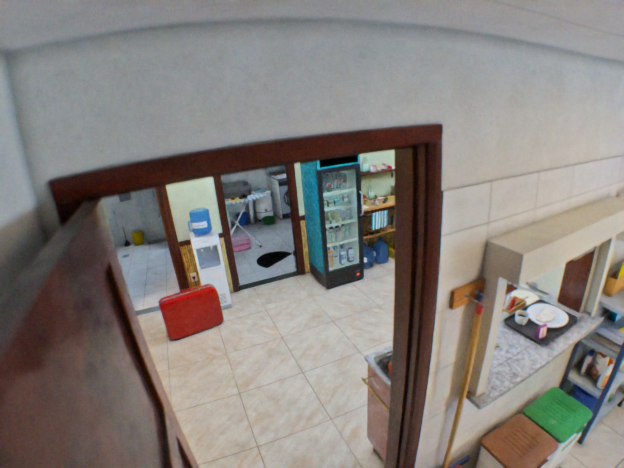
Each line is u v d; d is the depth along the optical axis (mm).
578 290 1745
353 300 4089
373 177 4836
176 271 4332
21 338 217
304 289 4457
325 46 762
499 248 1120
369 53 807
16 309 242
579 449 1819
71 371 297
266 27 701
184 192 3927
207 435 2400
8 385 180
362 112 850
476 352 1316
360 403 2601
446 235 1080
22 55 532
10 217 499
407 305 1196
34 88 562
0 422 159
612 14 591
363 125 862
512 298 1982
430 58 875
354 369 2983
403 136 900
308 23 731
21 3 350
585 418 1558
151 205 6458
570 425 1541
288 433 2387
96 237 559
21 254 518
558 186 1272
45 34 483
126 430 450
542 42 966
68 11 418
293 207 4511
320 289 4418
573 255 1185
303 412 2571
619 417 1955
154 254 6134
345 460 2122
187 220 4037
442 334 1232
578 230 1151
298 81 766
